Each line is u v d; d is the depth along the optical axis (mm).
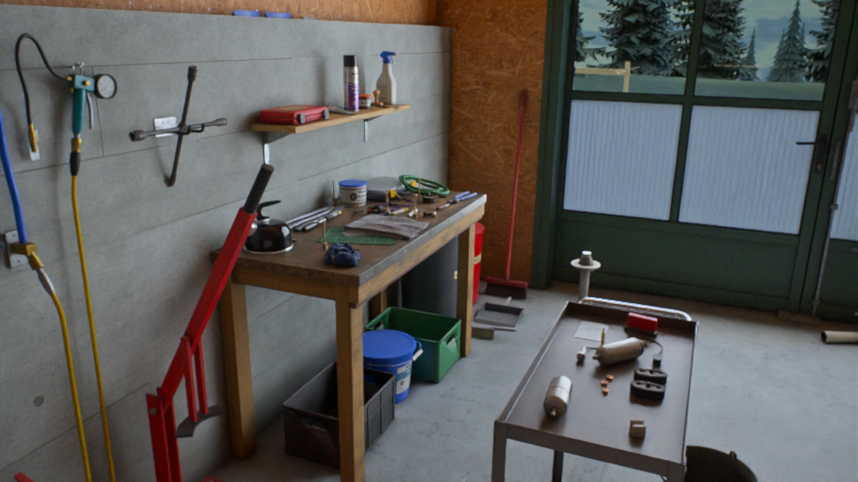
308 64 2805
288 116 2458
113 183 1959
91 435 1998
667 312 2007
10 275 1697
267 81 2565
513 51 4098
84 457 1819
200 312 1915
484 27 4128
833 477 2568
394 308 3551
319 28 2849
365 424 2626
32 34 1673
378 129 3468
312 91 2858
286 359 2931
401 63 3618
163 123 2100
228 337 2480
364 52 3231
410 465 2604
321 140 2974
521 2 4004
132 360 2111
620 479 2538
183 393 2347
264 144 2589
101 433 2032
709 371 3377
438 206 2998
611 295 4361
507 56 4120
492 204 4413
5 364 1715
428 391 3149
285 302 2868
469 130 4340
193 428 2009
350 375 2305
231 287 2413
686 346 1847
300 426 2588
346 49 3074
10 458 1761
